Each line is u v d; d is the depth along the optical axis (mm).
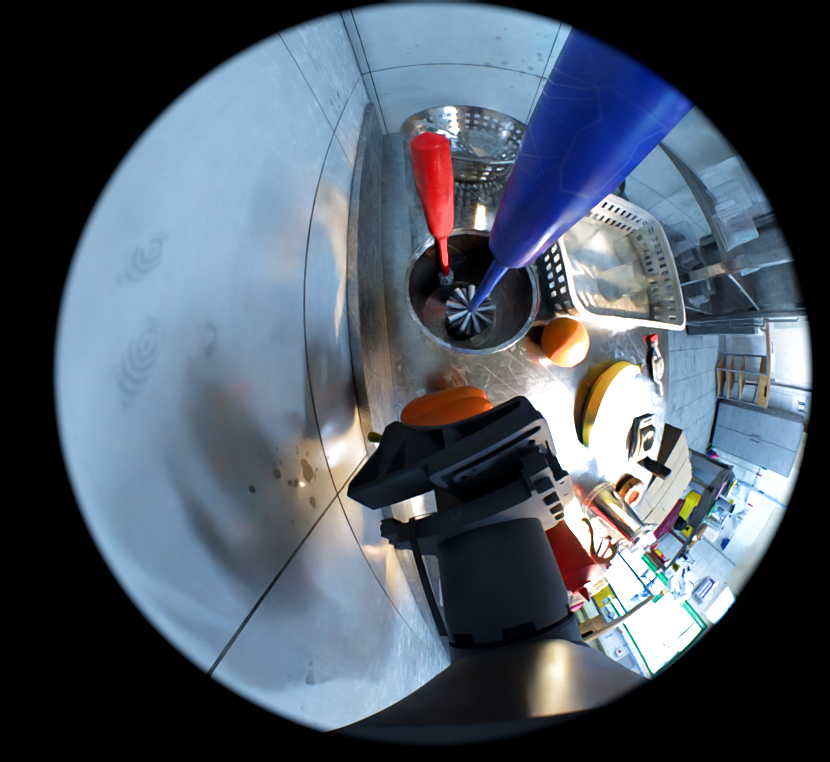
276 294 99
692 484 911
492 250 74
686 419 1072
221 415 58
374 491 90
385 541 215
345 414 188
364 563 145
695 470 921
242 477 61
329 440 151
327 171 128
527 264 74
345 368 199
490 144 256
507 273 215
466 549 66
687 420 1072
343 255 196
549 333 270
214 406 54
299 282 123
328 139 107
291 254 109
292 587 56
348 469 173
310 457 121
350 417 198
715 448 926
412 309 182
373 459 126
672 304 227
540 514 76
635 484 304
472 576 54
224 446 56
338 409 175
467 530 72
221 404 59
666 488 645
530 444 73
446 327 293
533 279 174
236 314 69
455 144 271
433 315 321
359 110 146
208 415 50
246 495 59
